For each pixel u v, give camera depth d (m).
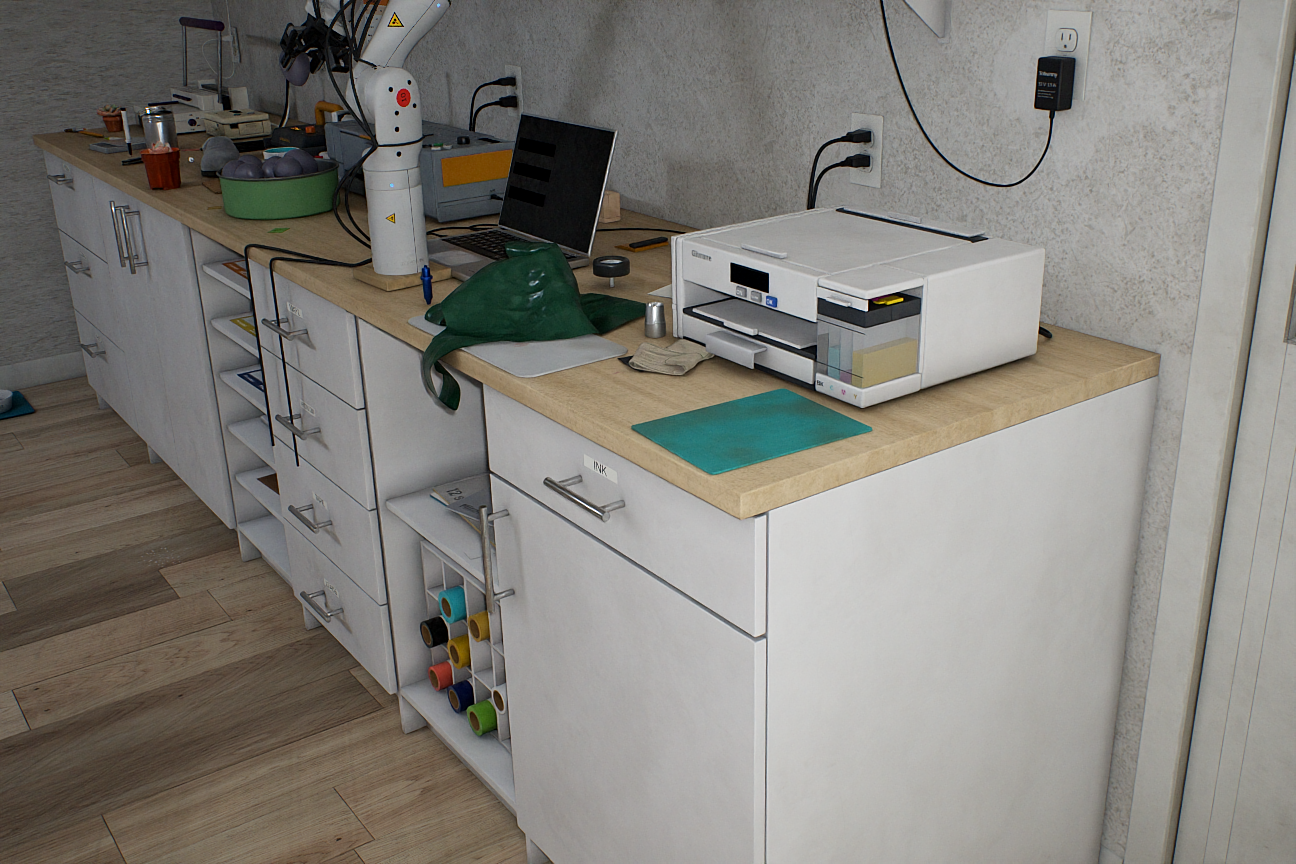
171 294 3.105
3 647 2.856
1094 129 1.730
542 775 1.969
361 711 2.582
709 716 1.528
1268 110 1.519
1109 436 1.699
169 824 2.272
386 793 2.335
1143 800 1.916
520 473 1.789
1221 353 1.642
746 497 1.340
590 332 1.838
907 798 1.667
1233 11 1.537
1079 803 1.933
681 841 1.657
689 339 1.797
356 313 2.094
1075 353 1.726
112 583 3.124
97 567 3.205
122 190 3.174
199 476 3.301
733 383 1.653
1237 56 1.534
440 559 2.404
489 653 2.321
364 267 2.200
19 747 2.500
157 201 2.932
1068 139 1.767
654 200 2.601
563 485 1.621
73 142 3.763
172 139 3.545
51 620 2.963
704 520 1.439
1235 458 1.696
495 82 2.907
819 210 1.902
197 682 2.699
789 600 1.424
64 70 4.299
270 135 3.782
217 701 2.631
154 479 3.713
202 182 3.066
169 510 3.511
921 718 1.634
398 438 2.309
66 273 4.484
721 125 2.371
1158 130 1.653
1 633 2.914
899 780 1.645
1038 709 1.790
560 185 2.309
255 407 3.111
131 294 3.446
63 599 3.055
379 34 2.086
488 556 1.849
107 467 3.807
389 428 2.293
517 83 2.924
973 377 1.649
